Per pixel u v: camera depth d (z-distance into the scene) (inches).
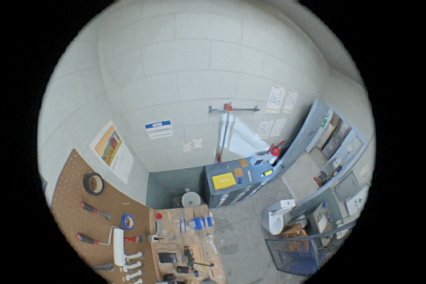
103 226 7.26
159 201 43.81
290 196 63.01
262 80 22.43
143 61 13.91
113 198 14.23
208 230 28.46
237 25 10.83
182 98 22.93
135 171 29.22
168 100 22.37
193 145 35.06
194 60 16.93
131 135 26.08
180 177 48.95
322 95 27.54
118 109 19.32
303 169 83.23
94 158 11.83
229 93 24.35
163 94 20.96
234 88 23.50
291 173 81.80
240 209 62.14
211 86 22.22
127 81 15.64
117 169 19.37
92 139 11.65
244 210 61.21
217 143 36.94
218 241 44.72
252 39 13.59
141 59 13.39
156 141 30.22
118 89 15.91
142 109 21.91
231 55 17.00
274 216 43.84
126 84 16.02
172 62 16.18
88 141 10.41
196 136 32.53
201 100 24.42
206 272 14.13
